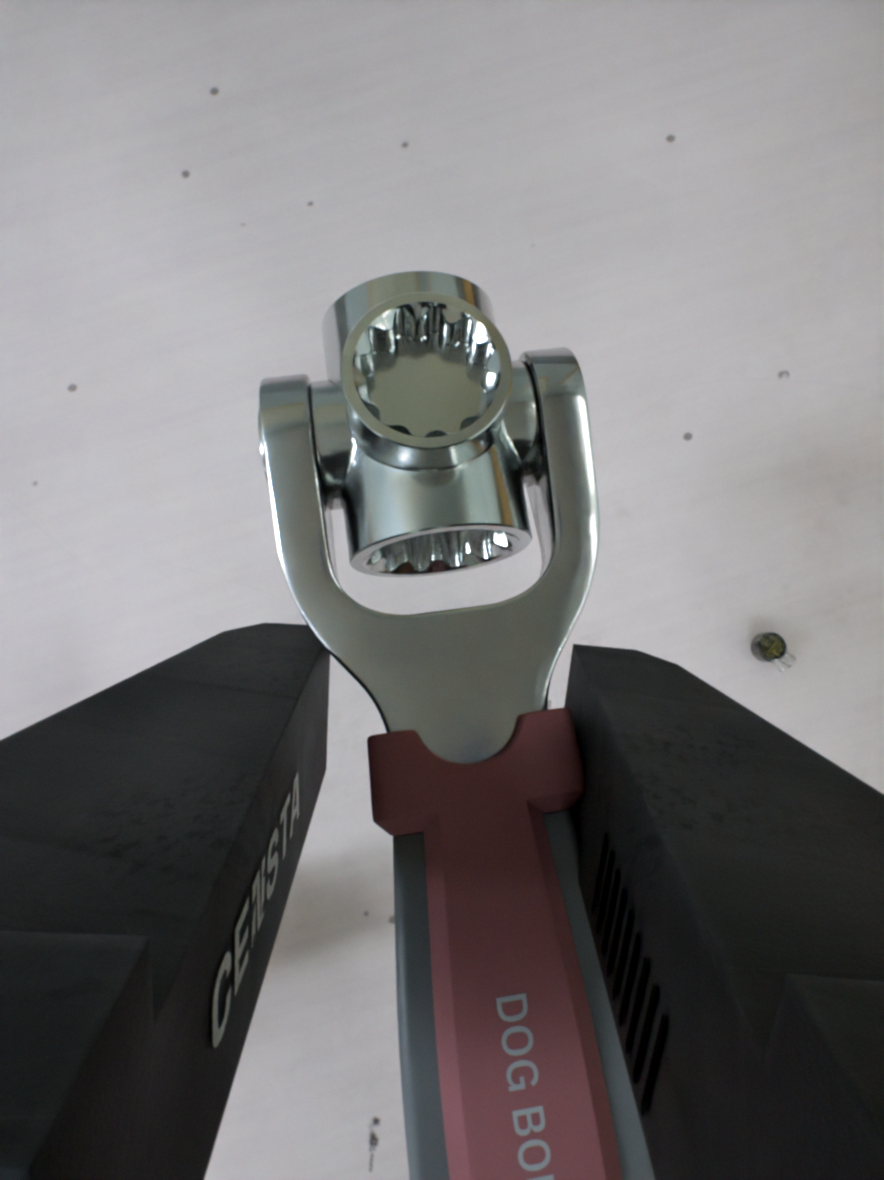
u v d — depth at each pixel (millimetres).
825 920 58
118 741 75
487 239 276
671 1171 58
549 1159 88
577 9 281
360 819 265
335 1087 260
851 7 281
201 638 268
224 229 276
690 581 270
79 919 51
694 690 100
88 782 68
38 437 272
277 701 86
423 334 101
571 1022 91
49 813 63
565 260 276
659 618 269
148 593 269
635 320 275
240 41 280
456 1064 90
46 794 65
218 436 272
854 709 267
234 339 274
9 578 269
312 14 280
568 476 106
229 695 87
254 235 276
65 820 62
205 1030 56
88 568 269
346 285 275
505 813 96
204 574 269
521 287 275
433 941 94
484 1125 88
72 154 277
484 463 102
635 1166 91
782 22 281
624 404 273
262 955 76
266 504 271
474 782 97
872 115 279
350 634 104
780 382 274
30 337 274
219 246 276
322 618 103
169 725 79
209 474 271
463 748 101
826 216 277
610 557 270
